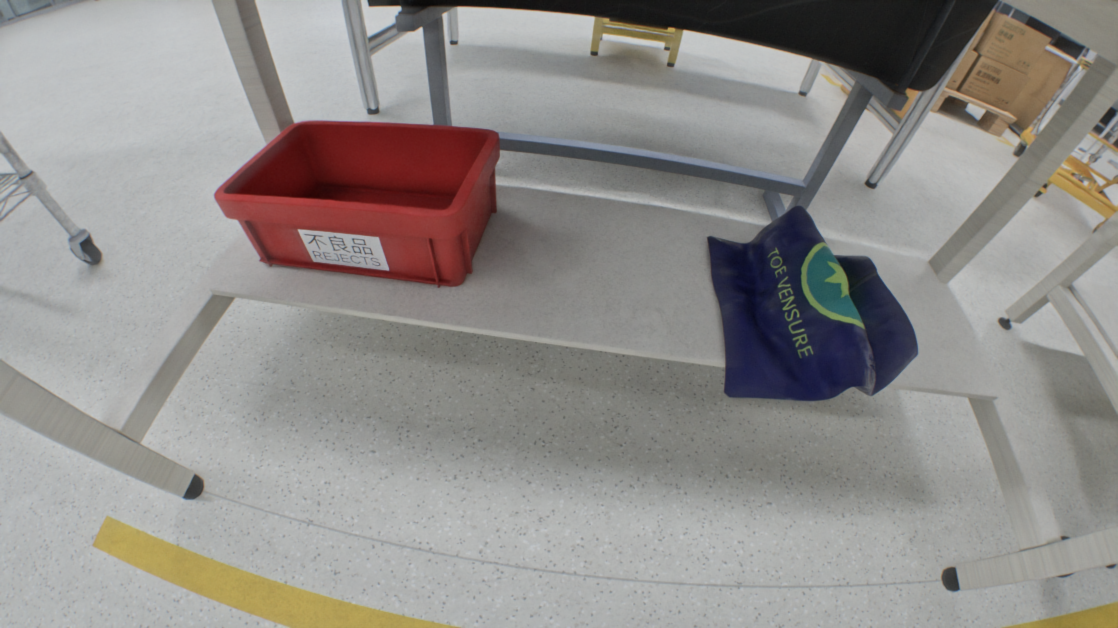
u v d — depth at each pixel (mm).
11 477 425
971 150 1587
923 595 452
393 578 449
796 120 1410
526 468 554
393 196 591
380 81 1343
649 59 1680
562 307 487
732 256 562
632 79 1483
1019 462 400
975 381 463
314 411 575
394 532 484
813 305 443
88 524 416
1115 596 413
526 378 642
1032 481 384
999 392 469
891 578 470
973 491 552
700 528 516
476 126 1137
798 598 458
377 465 536
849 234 964
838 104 1628
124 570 393
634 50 1753
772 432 611
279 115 525
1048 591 436
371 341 660
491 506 518
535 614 439
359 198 584
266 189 477
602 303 495
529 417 602
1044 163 401
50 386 532
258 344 636
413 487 523
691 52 1838
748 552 497
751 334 454
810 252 470
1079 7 115
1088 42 228
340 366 626
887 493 551
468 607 438
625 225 591
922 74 528
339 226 413
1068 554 301
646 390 644
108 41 2114
